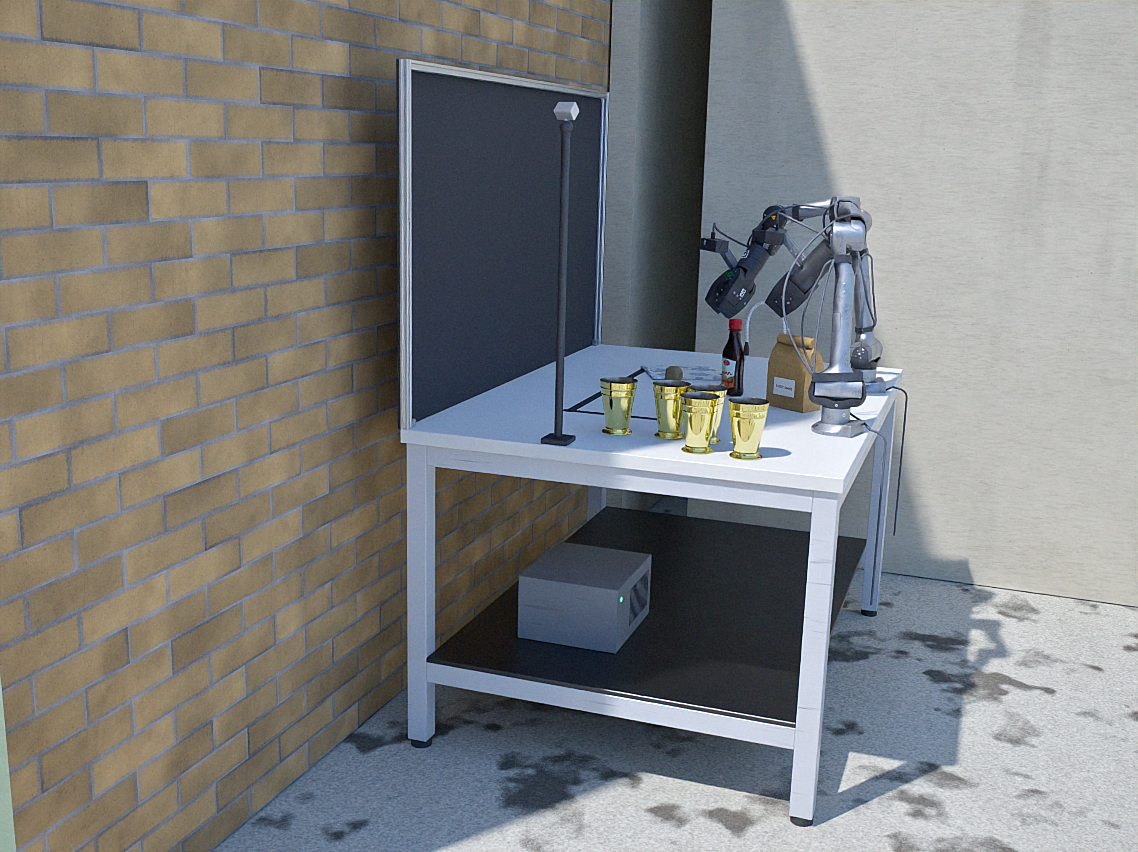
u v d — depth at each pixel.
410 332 2.688
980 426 4.002
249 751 2.547
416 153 2.671
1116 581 3.949
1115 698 3.271
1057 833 2.605
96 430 2.018
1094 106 3.692
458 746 2.918
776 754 2.920
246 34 2.286
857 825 2.618
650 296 4.584
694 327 5.260
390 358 2.949
